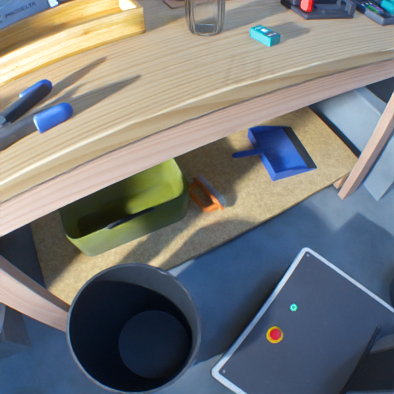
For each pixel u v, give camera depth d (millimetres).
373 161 1103
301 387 692
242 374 728
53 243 1038
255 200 1101
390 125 896
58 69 422
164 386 597
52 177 376
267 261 1163
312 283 854
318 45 439
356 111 1186
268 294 1093
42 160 322
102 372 701
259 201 1099
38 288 654
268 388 701
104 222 1070
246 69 395
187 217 1076
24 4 558
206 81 381
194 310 704
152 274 785
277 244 1199
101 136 338
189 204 1103
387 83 1195
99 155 359
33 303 658
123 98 369
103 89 383
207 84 377
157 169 1089
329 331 770
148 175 1092
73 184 406
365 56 444
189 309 777
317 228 1226
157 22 486
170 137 429
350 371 696
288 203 1089
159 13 509
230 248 1200
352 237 1193
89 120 351
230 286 1119
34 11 588
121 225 909
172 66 403
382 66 537
